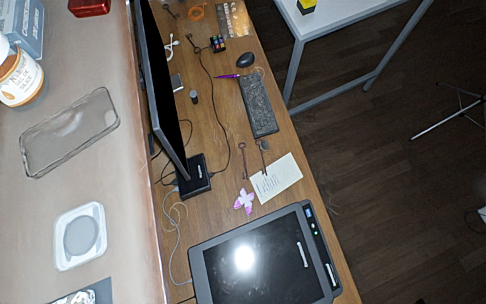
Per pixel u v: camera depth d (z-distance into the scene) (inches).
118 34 17.16
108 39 16.98
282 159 37.28
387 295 56.02
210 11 49.15
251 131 39.04
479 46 84.69
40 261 11.66
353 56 82.60
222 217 34.05
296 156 37.49
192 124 39.47
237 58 44.59
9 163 13.52
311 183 35.91
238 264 27.55
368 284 56.85
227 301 26.16
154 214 12.60
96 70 15.96
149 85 20.17
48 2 18.35
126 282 11.34
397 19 89.36
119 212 12.55
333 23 40.17
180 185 33.75
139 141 14.05
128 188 13.02
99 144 13.97
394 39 85.68
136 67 16.59
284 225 29.16
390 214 62.92
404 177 66.67
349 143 70.43
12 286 11.25
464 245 60.14
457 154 69.30
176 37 46.49
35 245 11.93
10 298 11.06
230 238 28.61
